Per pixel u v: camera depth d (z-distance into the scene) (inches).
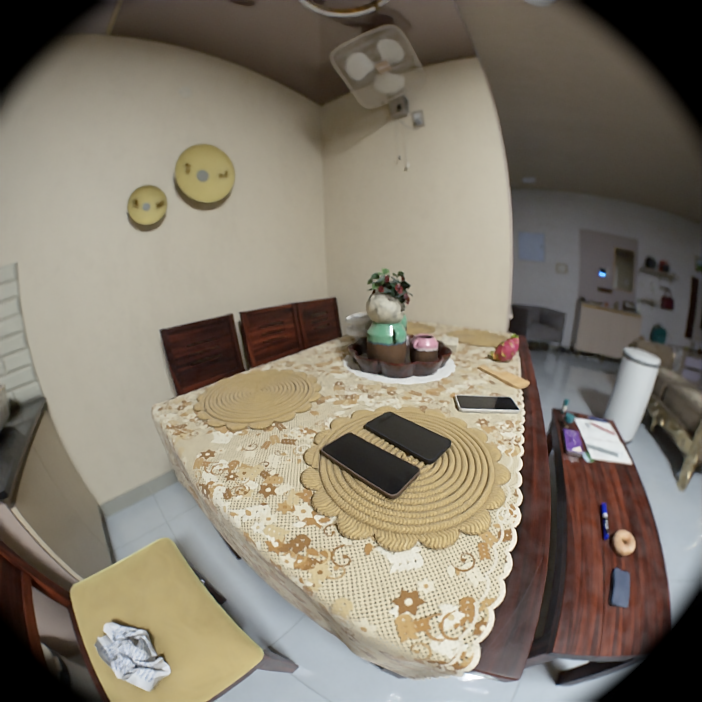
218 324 46.48
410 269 60.04
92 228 25.20
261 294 59.14
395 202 56.45
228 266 50.26
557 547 15.71
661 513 15.15
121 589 9.47
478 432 16.46
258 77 37.71
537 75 24.67
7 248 12.44
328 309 72.55
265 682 11.36
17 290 15.96
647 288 72.93
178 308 42.94
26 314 18.25
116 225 28.75
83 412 28.79
